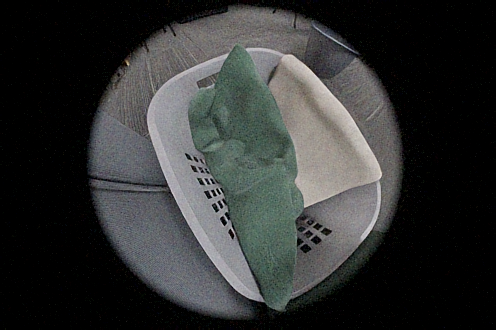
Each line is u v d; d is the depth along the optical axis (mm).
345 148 243
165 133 238
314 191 344
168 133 251
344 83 601
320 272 170
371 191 216
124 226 101
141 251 102
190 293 115
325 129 275
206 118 316
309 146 334
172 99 265
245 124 369
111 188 110
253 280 186
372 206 203
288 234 242
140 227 126
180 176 210
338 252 186
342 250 184
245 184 320
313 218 347
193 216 183
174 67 574
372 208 201
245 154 395
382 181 474
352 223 227
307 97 272
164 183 272
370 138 523
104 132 118
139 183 184
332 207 321
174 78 240
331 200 337
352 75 636
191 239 226
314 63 513
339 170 275
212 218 228
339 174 278
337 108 228
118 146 145
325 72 522
